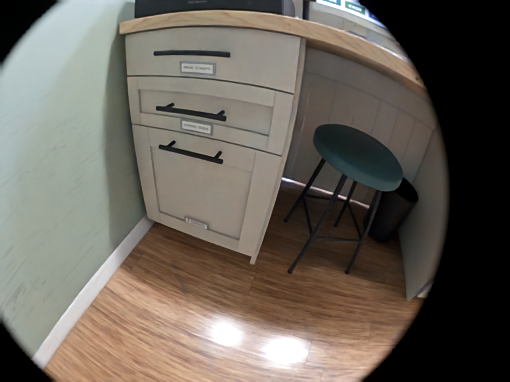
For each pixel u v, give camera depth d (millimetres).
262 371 466
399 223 710
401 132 704
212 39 372
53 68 309
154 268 752
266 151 489
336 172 1011
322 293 664
